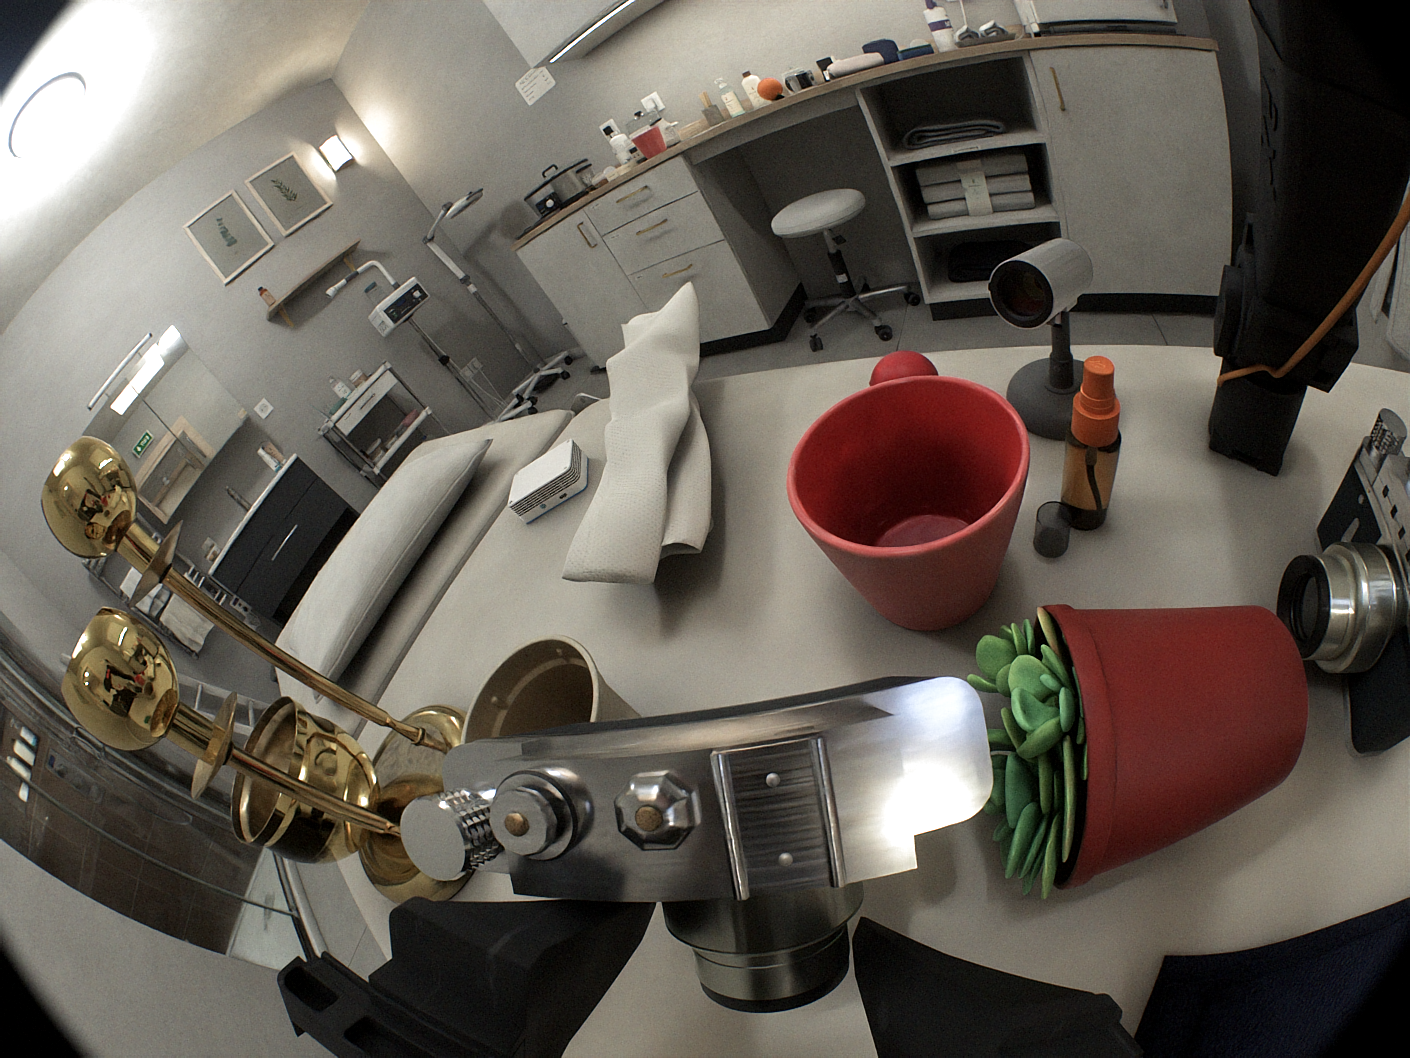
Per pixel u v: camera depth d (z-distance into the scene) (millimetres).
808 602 277
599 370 2633
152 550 159
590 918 76
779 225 1381
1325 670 79
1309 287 65
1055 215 936
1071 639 108
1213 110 398
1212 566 156
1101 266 953
